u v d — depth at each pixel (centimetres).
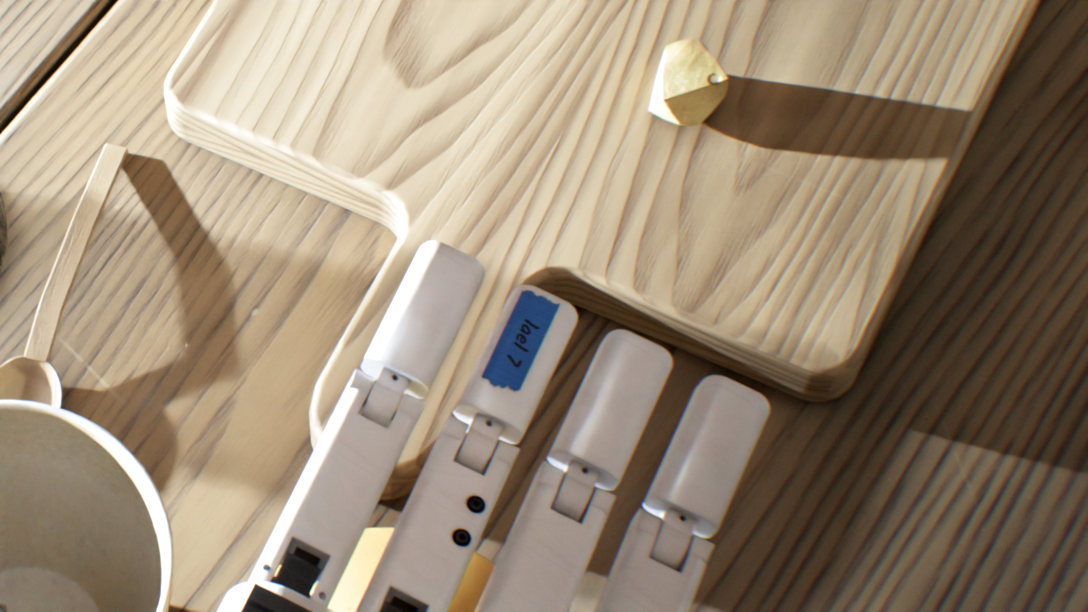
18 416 71.8
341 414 48.2
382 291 77.6
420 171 79.6
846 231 77.2
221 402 78.7
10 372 79.3
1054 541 74.2
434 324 49.1
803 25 81.0
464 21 82.3
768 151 78.8
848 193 77.9
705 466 48.3
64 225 82.4
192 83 82.0
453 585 46.7
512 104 80.5
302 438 77.8
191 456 77.9
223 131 81.4
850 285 76.3
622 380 48.8
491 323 76.8
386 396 48.7
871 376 77.2
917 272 78.8
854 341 75.4
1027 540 74.3
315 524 46.8
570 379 78.0
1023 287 78.2
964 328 77.7
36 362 79.2
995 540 74.4
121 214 82.4
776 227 77.5
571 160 79.3
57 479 73.6
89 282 81.2
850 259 76.8
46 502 74.4
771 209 77.8
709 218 77.9
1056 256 78.7
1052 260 78.6
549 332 49.1
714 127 79.4
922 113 79.0
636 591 47.1
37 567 75.9
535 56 81.3
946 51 80.0
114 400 79.1
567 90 80.6
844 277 76.5
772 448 76.3
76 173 83.3
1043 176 80.1
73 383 79.5
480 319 76.9
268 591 44.6
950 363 77.2
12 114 85.1
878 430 76.3
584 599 74.5
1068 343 77.2
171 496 77.3
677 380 77.7
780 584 74.2
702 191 78.4
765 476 75.9
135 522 72.1
